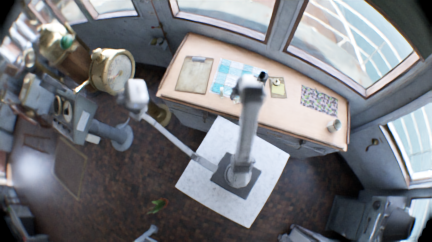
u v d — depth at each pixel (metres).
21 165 1.782
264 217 1.612
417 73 0.339
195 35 1.256
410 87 0.474
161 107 1.994
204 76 1.125
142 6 1.088
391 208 0.652
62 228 1.464
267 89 1.086
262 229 1.566
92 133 1.363
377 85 0.749
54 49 1.089
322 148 1.066
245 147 0.504
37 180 1.709
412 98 0.485
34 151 1.899
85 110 1.009
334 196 1.608
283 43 0.951
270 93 1.076
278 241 1.499
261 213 1.629
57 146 1.922
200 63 1.160
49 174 1.767
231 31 1.078
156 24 1.304
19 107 0.885
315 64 0.963
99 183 1.760
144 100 0.466
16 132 2.071
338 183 1.656
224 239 1.549
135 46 1.752
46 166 1.811
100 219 1.599
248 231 1.569
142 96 0.466
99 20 1.297
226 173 0.712
